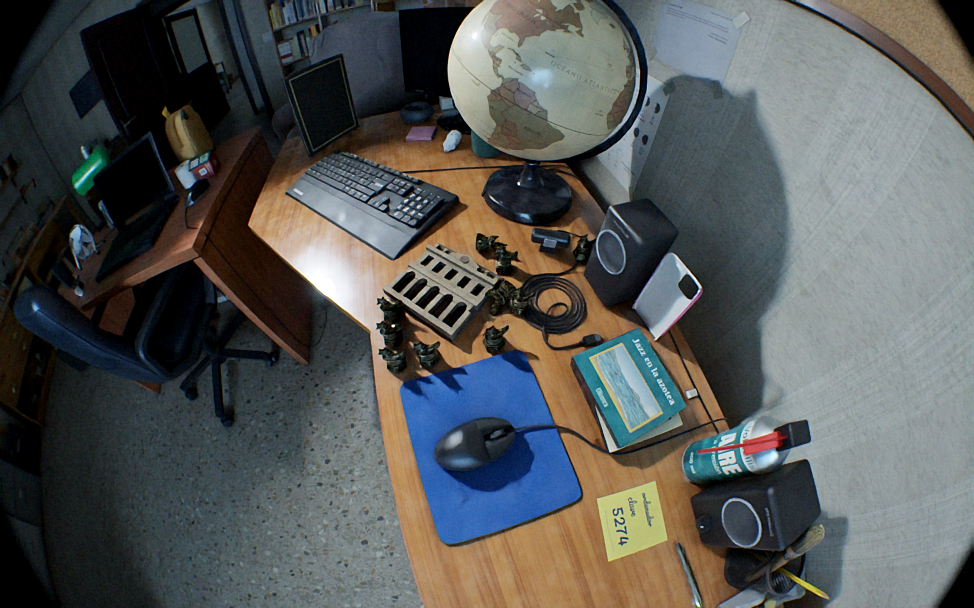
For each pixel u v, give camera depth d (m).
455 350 0.456
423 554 0.299
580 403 0.415
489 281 0.497
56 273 0.367
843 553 0.180
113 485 0.628
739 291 0.463
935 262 0.102
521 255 0.562
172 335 0.648
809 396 0.325
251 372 1.125
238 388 1.077
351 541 0.809
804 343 0.335
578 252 0.548
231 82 4.842
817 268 0.296
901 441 0.142
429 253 0.538
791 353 0.362
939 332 0.100
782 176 0.318
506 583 0.282
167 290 0.580
